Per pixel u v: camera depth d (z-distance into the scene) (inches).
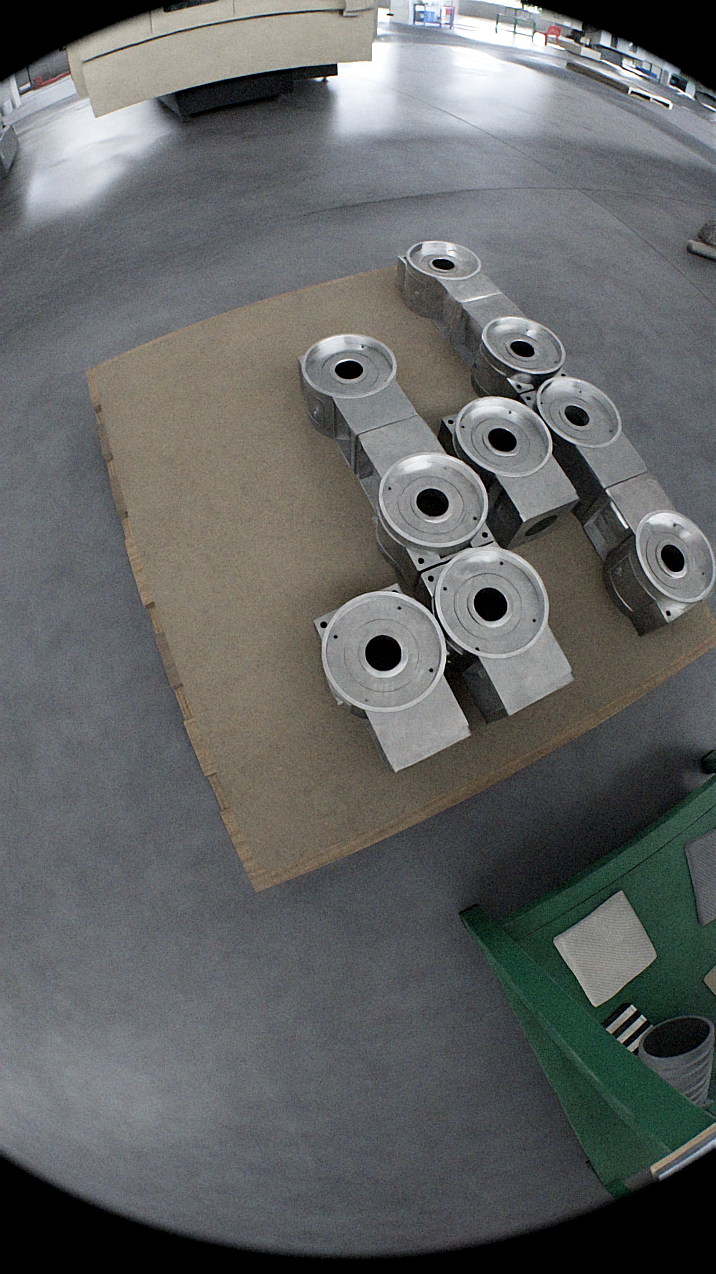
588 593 33.86
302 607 33.51
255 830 29.38
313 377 33.98
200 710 31.52
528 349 35.78
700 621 33.27
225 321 41.66
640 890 27.46
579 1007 15.14
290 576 34.14
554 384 33.85
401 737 26.18
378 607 28.95
